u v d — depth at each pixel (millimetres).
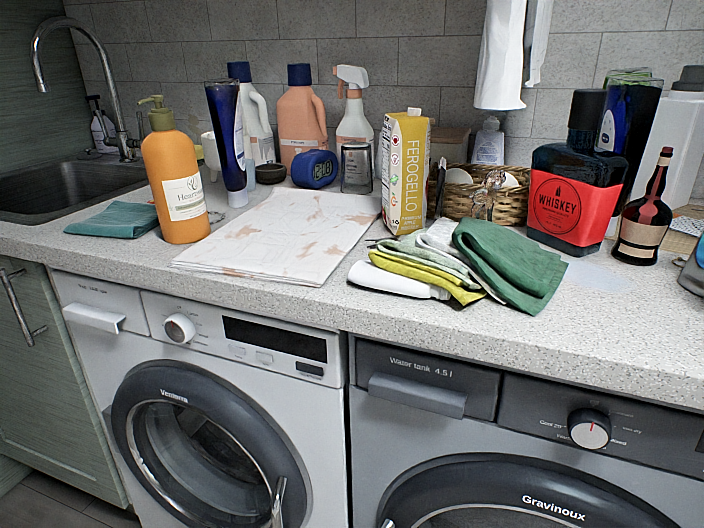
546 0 724
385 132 752
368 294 619
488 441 640
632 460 562
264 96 1206
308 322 675
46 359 1018
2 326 1032
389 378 646
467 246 607
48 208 1314
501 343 528
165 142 711
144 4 1229
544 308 578
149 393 841
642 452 551
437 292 590
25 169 1260
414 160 734
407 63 1035
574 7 876
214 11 1161
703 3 804
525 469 619
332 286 641
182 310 771
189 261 702
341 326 610
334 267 681
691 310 566
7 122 1244
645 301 587
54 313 917
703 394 463
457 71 1002
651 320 549
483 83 545
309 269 668
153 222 853
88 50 1365
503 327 543
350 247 745
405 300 603
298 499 828
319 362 698
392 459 731
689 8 814
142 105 1374
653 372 473
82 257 765
